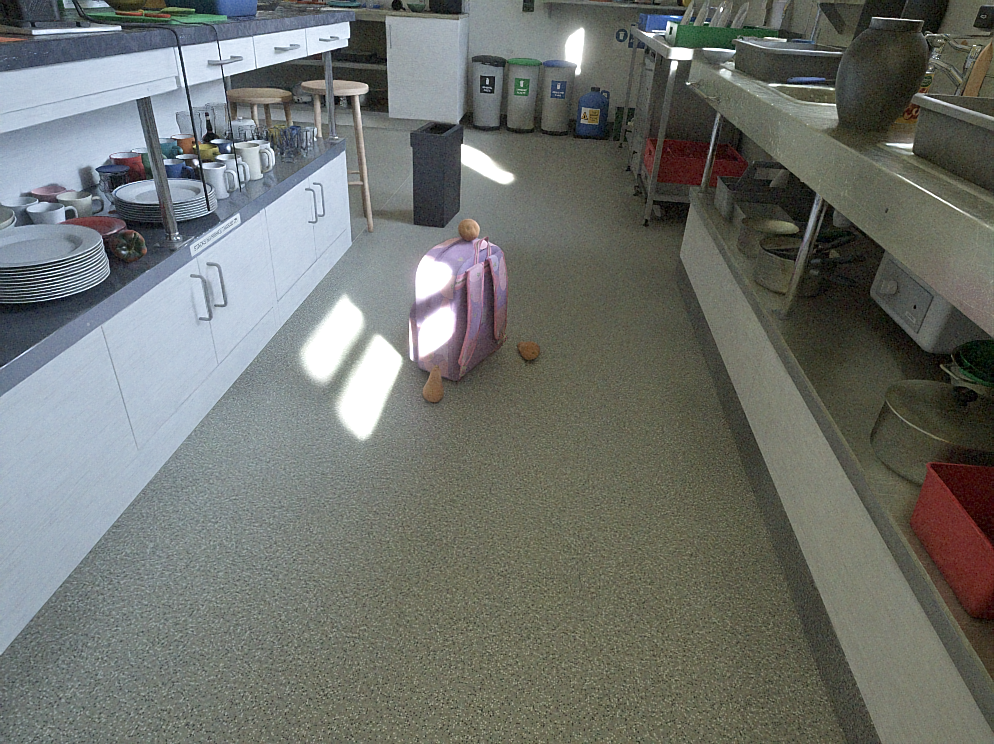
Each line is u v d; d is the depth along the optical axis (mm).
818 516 1349
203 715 1133
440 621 1325
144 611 1308
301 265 2525
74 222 1660
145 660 1216
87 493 1408
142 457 1598
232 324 2001
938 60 1654
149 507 1559
